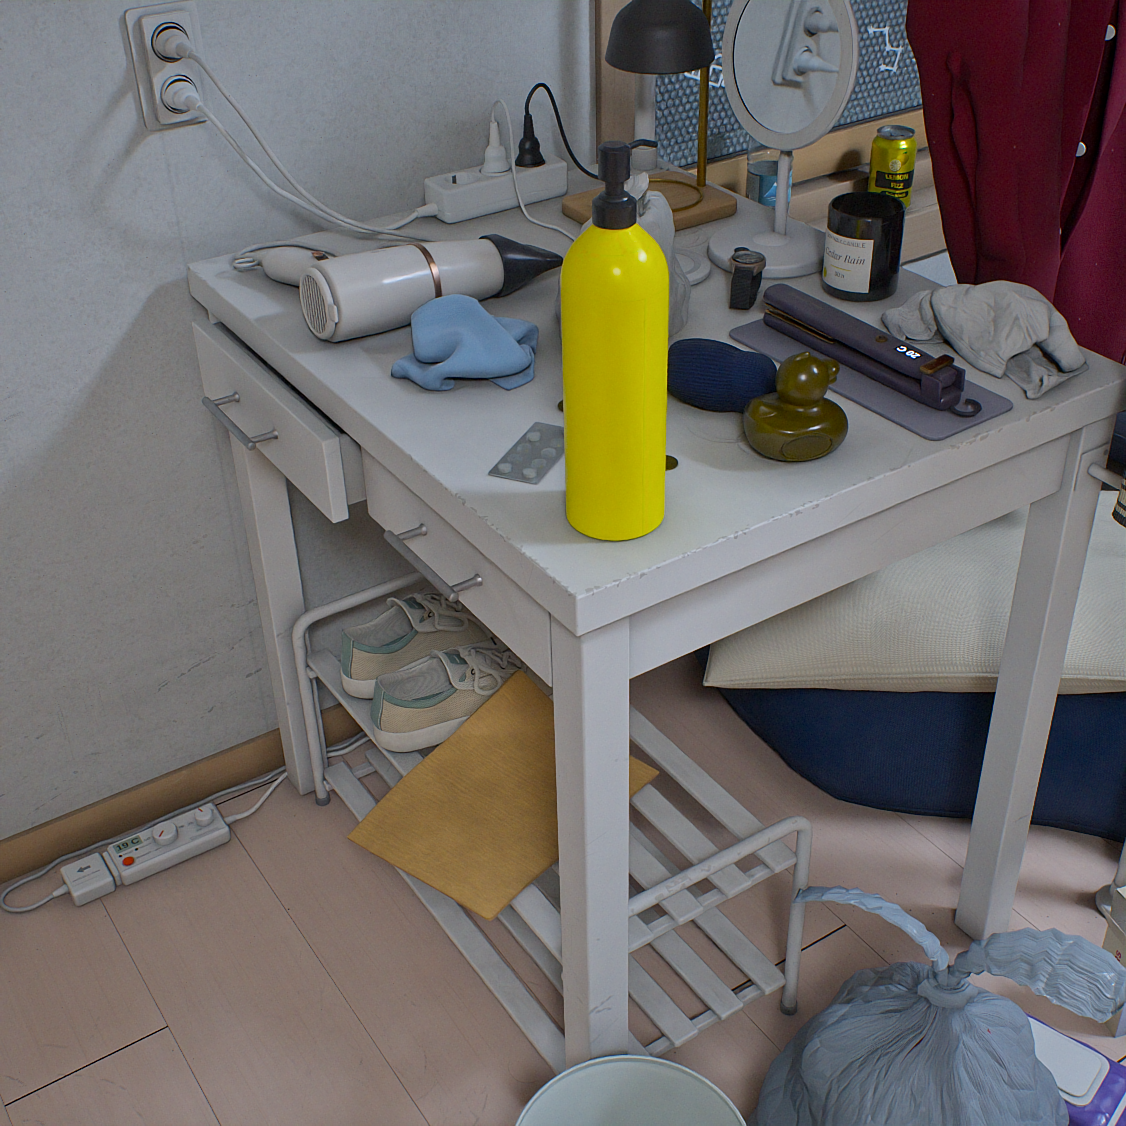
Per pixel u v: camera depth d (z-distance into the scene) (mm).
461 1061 1629
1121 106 1463
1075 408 1304
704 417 1284
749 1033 1652
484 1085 1603
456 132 1742
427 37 1666
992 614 1722
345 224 1627
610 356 1034
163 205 1586
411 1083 1607
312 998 1706
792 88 1469
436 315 1365
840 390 1311
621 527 1114
